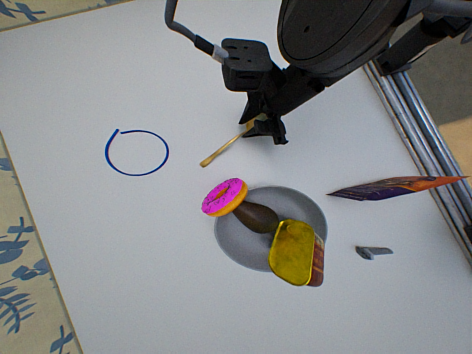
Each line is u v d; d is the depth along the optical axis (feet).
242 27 0.932
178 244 0.849
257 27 0.932
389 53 0.770
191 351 0.814
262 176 0.874
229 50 0.342
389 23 0.222
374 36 0.230
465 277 0.839
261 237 0.816
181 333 0.820
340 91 0.906
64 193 0.867
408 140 0.860
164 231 0.854
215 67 0.915
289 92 0.460
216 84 0.909
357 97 0.904
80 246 0.848
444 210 0.841
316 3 0.208
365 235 0.853
